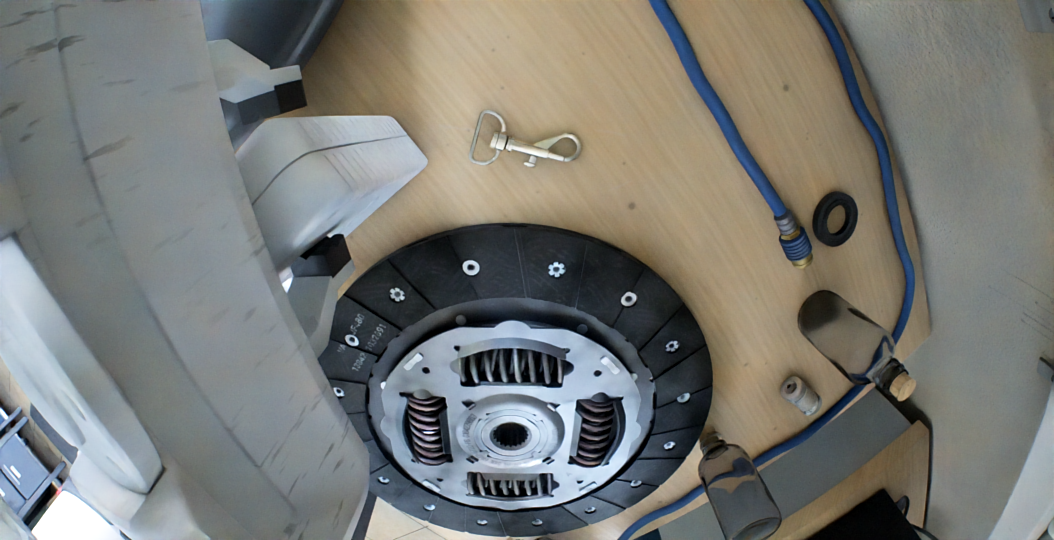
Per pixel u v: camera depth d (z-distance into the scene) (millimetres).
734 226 238
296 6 138
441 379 248
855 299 261
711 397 267
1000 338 184
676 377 259
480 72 204
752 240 242
